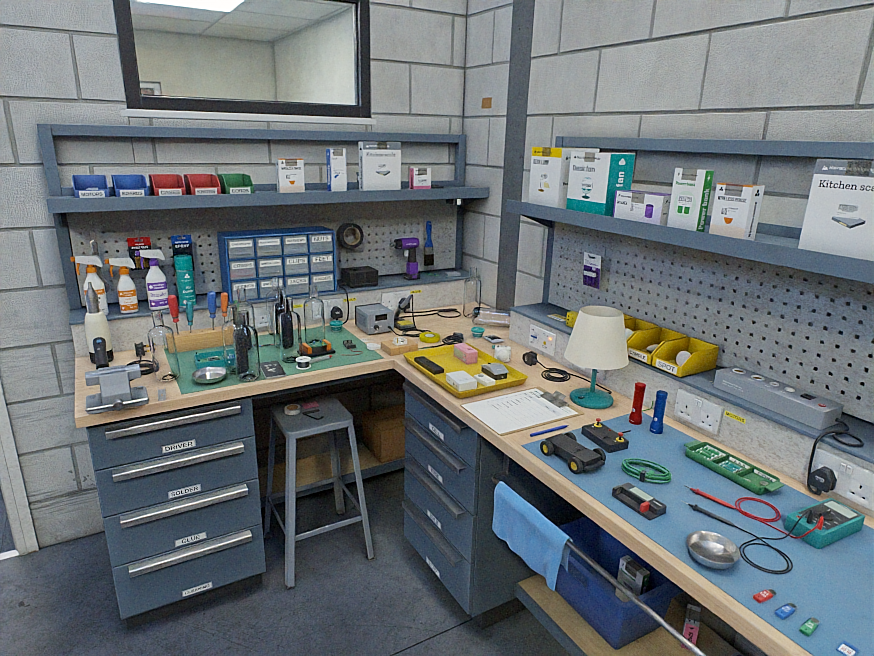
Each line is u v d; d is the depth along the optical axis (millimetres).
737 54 1681
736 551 1185
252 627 2122
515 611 2205
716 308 1796
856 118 1447
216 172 2424
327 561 2458
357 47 2586
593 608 1919
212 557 2114
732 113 1720
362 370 2165
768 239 1545
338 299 2615
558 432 1698
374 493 2931
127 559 1957
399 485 3003
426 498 2224
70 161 2160
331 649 2039
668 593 1841
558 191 2052
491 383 1993
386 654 2025
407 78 2717
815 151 1497
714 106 1764
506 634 2118
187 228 2426
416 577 2381
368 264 2833
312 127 2563
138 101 2213
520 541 1619
